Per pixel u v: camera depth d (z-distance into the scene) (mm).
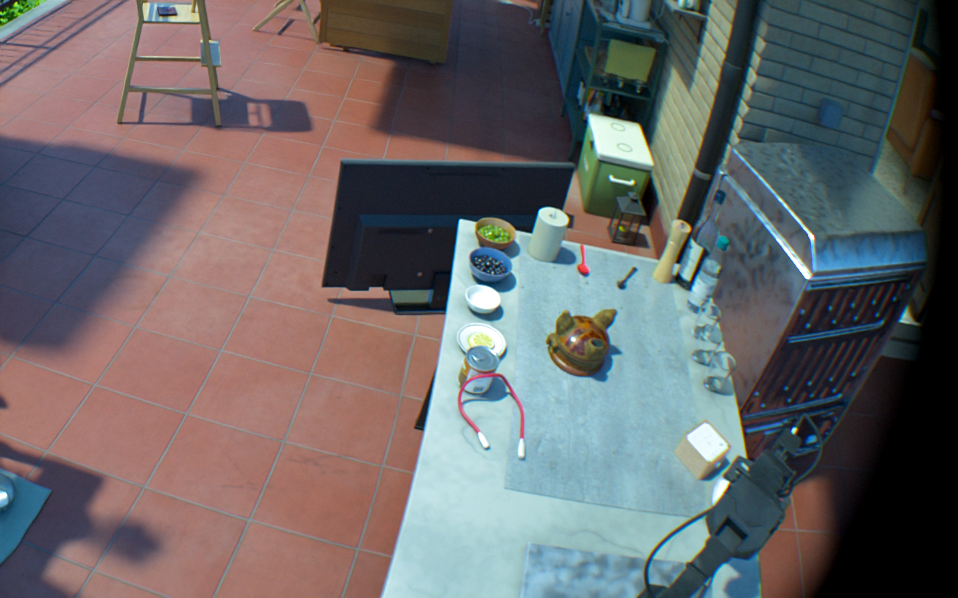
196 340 2682
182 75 4781
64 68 4945
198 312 2818
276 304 2830
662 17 3264
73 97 4546
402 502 1958
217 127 4142
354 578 1749
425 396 2163
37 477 2160
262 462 2164
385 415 2279
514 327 1541
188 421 2340
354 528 1902
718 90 2155
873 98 1680
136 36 4043
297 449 2196
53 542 1944
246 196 3518
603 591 892
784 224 1475
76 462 2211
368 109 4278
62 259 3150
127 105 4424
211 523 1976
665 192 2888
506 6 6025
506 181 2495
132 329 2753
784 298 1423
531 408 1316
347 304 2797
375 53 5045
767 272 1524
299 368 2517
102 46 5269
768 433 1582
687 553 908
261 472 2129
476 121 4098
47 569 1861
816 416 1547
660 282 1592
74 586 1809
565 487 1123
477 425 1306
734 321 1664
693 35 2723
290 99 4426
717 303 1776
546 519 1073
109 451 2245
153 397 2445
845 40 1693
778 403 1536
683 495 1023
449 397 1384
